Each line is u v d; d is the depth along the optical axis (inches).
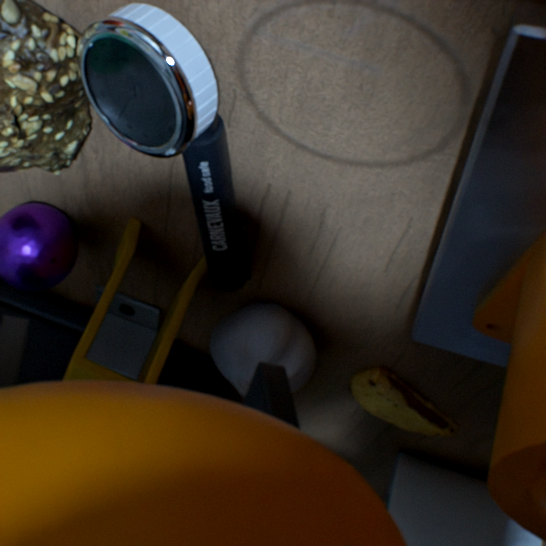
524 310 9.44
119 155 12.87
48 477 3.08
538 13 7.59
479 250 10.56
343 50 9.21
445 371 14.80
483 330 11.80
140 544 2.84
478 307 11.58
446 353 14.22
